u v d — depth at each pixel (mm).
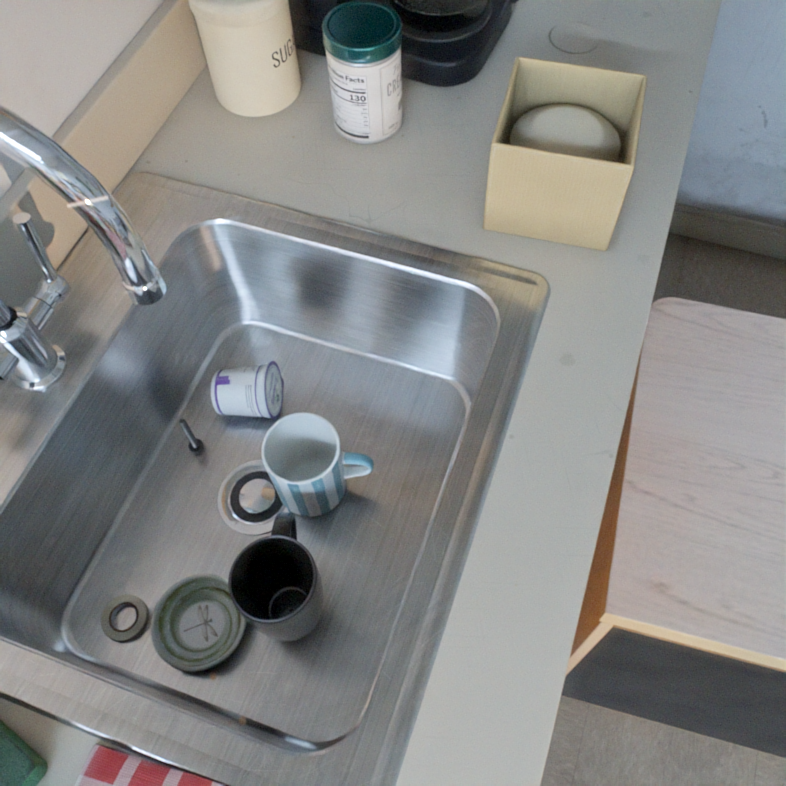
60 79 762
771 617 918
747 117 1674
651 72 957
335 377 937
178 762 567
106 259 815
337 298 883
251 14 811
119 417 808
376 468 874
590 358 745
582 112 789
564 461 690
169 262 826
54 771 569
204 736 577
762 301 1890
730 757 1380
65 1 739
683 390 1078
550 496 673
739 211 1892
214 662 747
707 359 1103
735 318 1139
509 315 769
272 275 891
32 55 718
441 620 617
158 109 903
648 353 1110
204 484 868
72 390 733
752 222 1897
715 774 1367
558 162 725
